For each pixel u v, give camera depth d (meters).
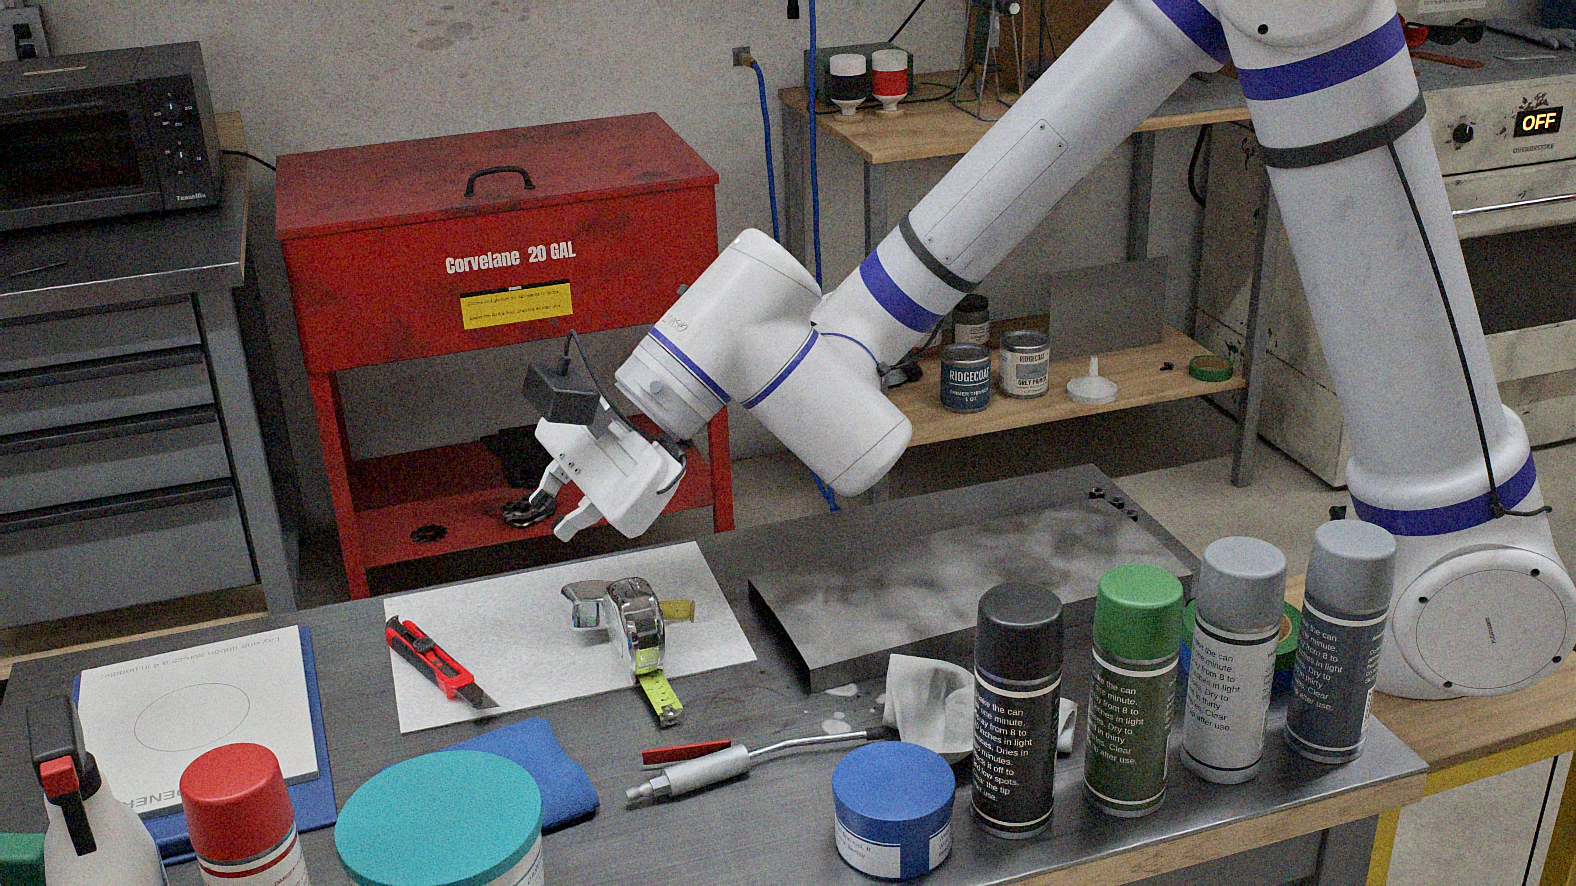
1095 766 1.158
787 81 3.293
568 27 3.102
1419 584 1.289
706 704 1.318
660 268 2.756
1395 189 1.166
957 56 3.388
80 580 2.553
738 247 1.363
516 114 3.146
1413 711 1.503
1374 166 1.158
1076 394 3.235
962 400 3.194
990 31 2.915
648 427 3.359
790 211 3.370
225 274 2.360
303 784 1.230
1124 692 1.111
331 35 2.969
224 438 2.620
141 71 2.529
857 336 1.458
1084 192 3.635
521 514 2.939
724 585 1.497
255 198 3.057
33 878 1.046
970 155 1.411
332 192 2.709
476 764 1.080
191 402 2.482
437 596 1.494
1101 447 3.627
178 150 2.542
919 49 3.354
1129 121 1.347
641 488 1.304
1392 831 1.459
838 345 1.427
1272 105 1.171
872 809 1.093
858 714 1.296
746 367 1.355
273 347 3.198
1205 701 1.169
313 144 3.047
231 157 2.955
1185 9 1.269
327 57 2.984
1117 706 1.119
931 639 1.350
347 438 3.210
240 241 2.456
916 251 1.431
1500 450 1.260
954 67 3.397
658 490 1.310
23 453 2.433
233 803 0.921
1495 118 3.035
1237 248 3.568
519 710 1.318
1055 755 1.131
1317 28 1.107
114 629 2.687
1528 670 1.300
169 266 2.354
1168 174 3.685
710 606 1.457
